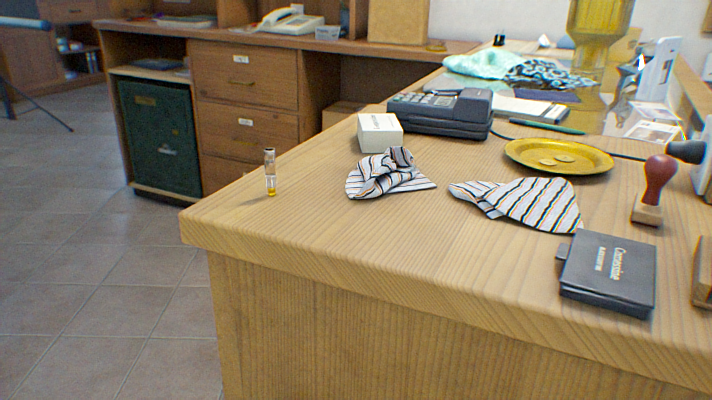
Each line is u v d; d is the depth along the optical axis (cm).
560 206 56.5
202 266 214.2
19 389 151.6
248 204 58.7
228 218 55.4
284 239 51.6
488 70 127.5
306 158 72.7
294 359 60.3
